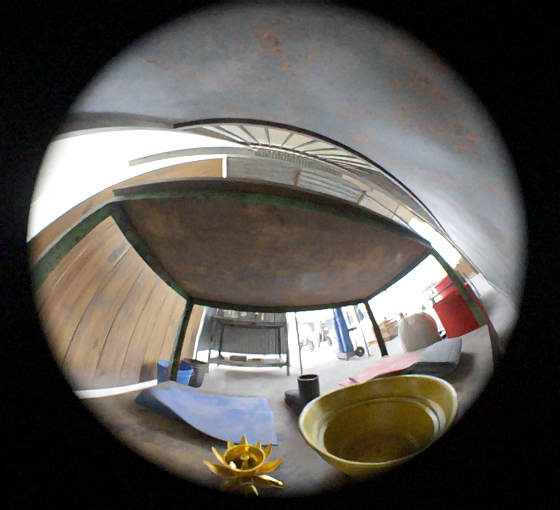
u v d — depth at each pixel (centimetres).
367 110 8.1
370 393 12.7
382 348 53.4
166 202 20.3
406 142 9.5
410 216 389.5
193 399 17.6
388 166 28.2
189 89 6.5
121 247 30.0
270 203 18.7
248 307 71.1
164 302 62.3
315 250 35.0
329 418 9.8
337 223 27.9
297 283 50.4
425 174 14.0
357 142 22.7
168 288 69.1
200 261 36.8
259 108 16.8
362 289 67.9
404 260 46.2
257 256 35.8
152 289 51.8
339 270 45.0
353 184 159.6
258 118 23.7
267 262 38.2
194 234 28.1
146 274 47.7
